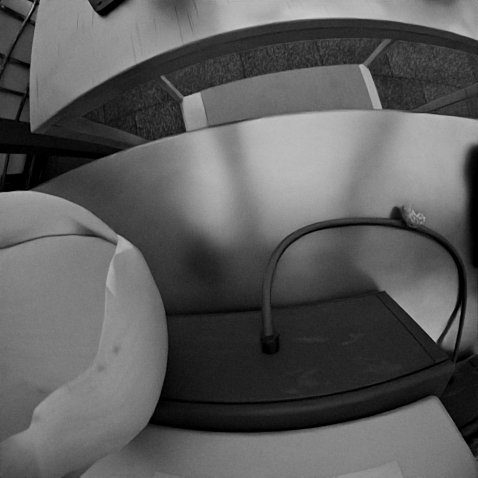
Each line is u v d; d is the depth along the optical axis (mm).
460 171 137
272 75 687
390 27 129
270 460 68
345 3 122
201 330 165
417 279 166
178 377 116
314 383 97
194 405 94
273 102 714
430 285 165
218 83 937
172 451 77
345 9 124
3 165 823
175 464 69
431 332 176
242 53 884
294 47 846
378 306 147
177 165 168
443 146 135
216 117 749
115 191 178
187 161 166
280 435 82
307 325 148
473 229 146
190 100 833
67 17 144
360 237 164
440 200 147
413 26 117
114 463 65
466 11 82
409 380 77
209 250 181
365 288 174
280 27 145
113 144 356
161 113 999
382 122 141
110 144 350
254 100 719
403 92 821
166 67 182
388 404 78
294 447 73
